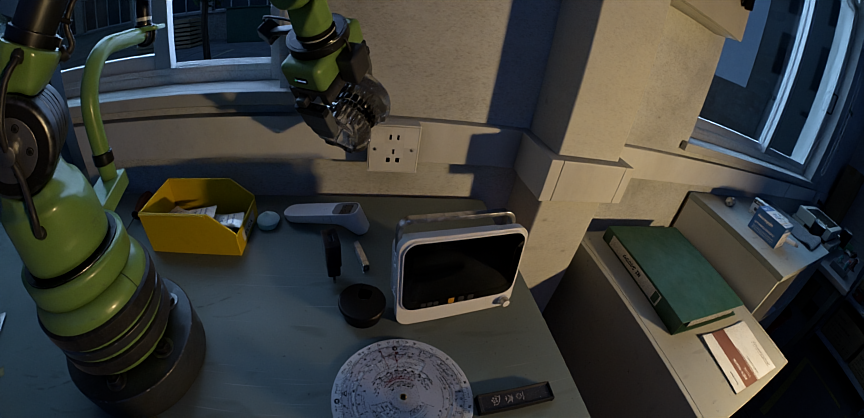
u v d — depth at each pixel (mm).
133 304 194
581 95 459
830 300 665
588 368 653
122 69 427
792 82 745
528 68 540
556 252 661
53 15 92
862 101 828
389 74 507
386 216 568
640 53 428
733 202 776
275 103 473
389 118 523
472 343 374
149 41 357
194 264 392
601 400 590
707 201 778
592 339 654
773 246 601
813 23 586
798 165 1073
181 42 7806
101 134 261
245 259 424
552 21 493
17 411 116
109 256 177
